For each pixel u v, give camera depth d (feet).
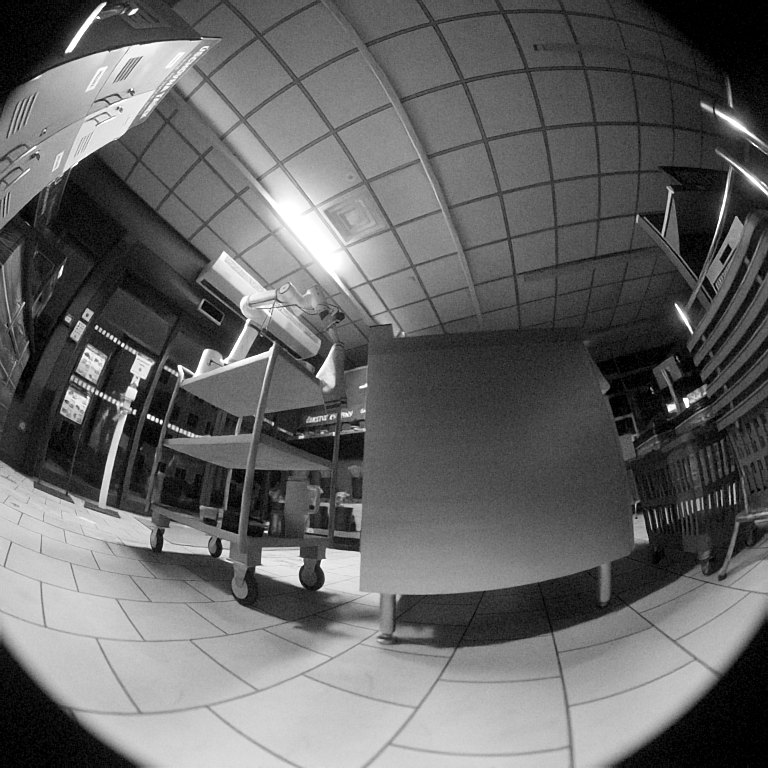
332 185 7.408
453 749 0.288
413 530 1.830
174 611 1.260
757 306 0.441
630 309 10.882
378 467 2.129
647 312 10.788
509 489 1.838
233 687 0.621
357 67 4.083
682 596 0.640
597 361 15.587
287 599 2.346
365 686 0.850
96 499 4.519
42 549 0.818
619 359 15.610
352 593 2.874
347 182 7.329
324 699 0.691
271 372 2.979
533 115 4.675
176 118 4.422
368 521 1.921
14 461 2.291
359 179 7.240
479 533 1.722
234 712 0.424
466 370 2.419
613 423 1.867
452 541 1.733
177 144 5.231
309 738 0.368
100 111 0.950
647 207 5.907
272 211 7.630
